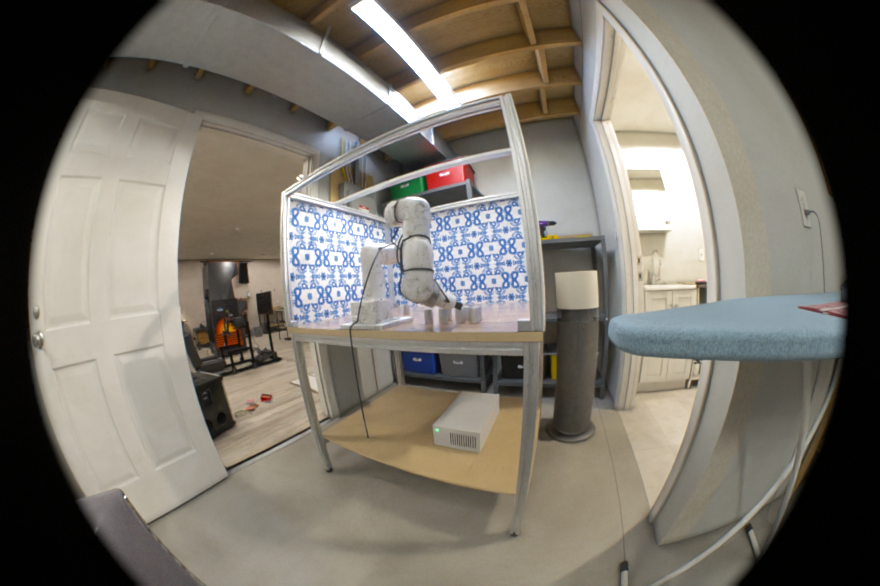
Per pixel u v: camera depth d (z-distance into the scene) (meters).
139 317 0.512
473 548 0.582
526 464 0.584
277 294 6.947
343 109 1.162
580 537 0.512
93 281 0.262
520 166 0.511
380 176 2.263
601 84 0.786
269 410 1.679
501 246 1.370
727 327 0.110
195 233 2.854
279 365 3.037
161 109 0.375
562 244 1.664
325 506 0.782
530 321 0.538
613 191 1.201
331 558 0.507
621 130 1.498
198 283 4.518
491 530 0.658
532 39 0.781
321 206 1.152
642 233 1.603
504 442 0.941
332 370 1.694
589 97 1.053
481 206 1.393
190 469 0.593
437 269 1.561
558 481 0.852
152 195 0.517
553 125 1.811
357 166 1.861
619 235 1.237
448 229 1.501
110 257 0.347
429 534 0.666
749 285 0.234
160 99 0.361
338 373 1.744
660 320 0.187
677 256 1.457
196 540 0.314
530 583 0.383
